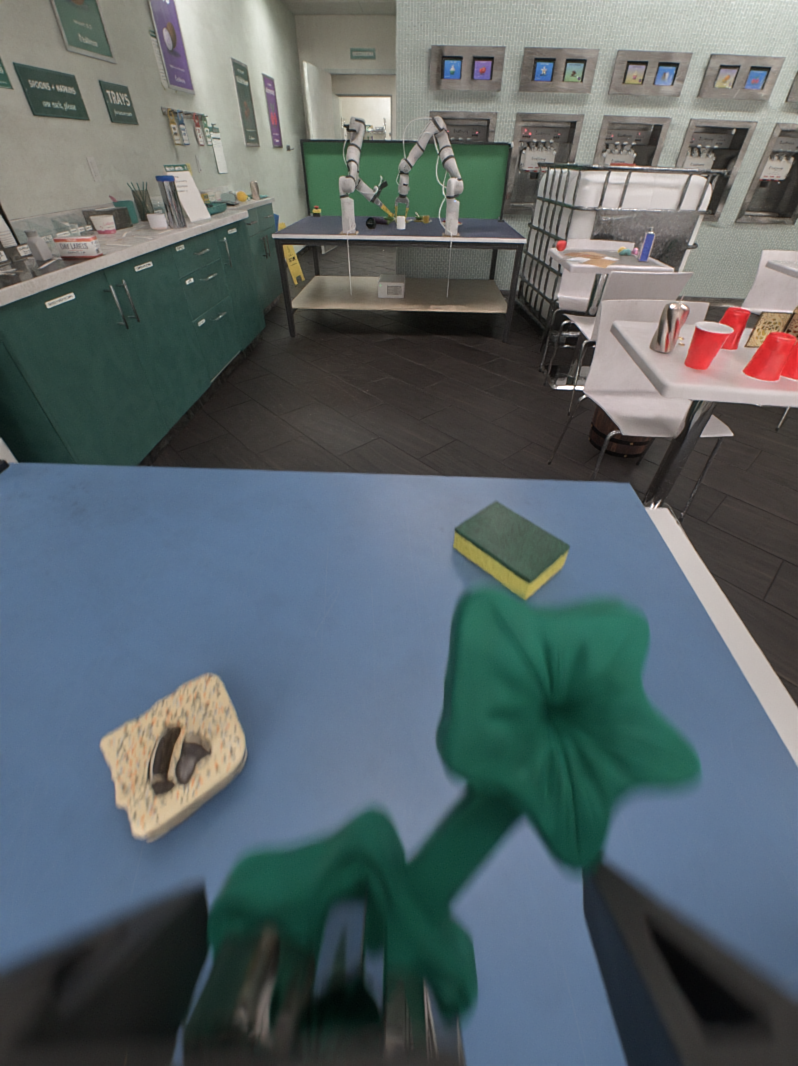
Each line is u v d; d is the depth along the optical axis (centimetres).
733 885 25.0
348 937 7.7
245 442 228.8
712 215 403.1
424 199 392.2
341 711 32.9
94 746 30.6
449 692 10.7
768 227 408.2
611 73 342.6
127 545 46.3
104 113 234.4
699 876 25.3
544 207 347.5
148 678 34.7
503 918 23.9
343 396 272.9
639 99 352.3
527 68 340.9
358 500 52.7
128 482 55.0
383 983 7.3
